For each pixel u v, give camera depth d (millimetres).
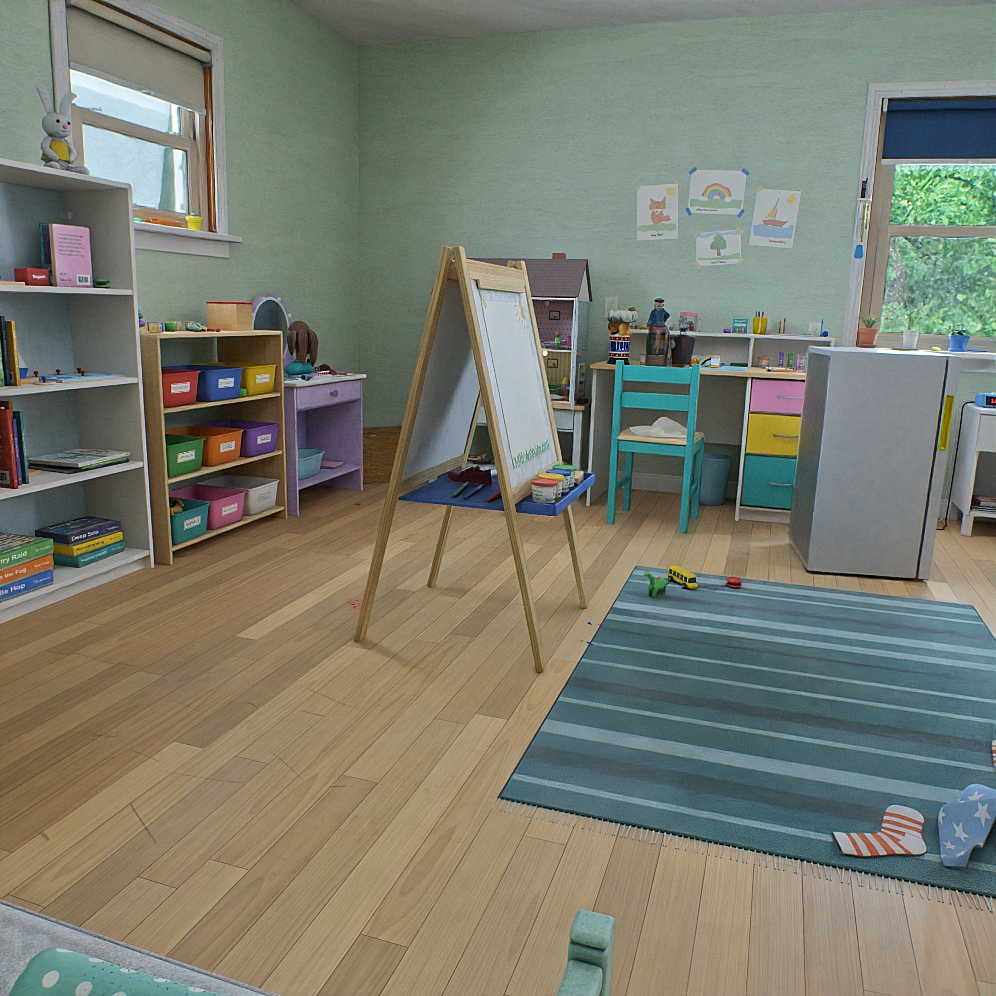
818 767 1786
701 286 4354
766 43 4017
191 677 2148
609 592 2916
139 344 2858
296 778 1700
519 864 1453
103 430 2968
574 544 2707
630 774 1744
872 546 3120
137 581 2880
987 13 3698
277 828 1532
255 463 3786
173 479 3053
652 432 3742
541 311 4600
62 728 1863
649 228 4376
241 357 3696
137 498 2981
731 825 1573
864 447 3048
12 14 2579
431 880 1404
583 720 1975
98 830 1503
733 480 4508
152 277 3319
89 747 1787
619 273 4474
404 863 1446
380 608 2695
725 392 4382
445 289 2142
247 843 1485
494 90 4482
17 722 1880
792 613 2738
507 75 4444
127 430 2933
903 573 3120
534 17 4145
